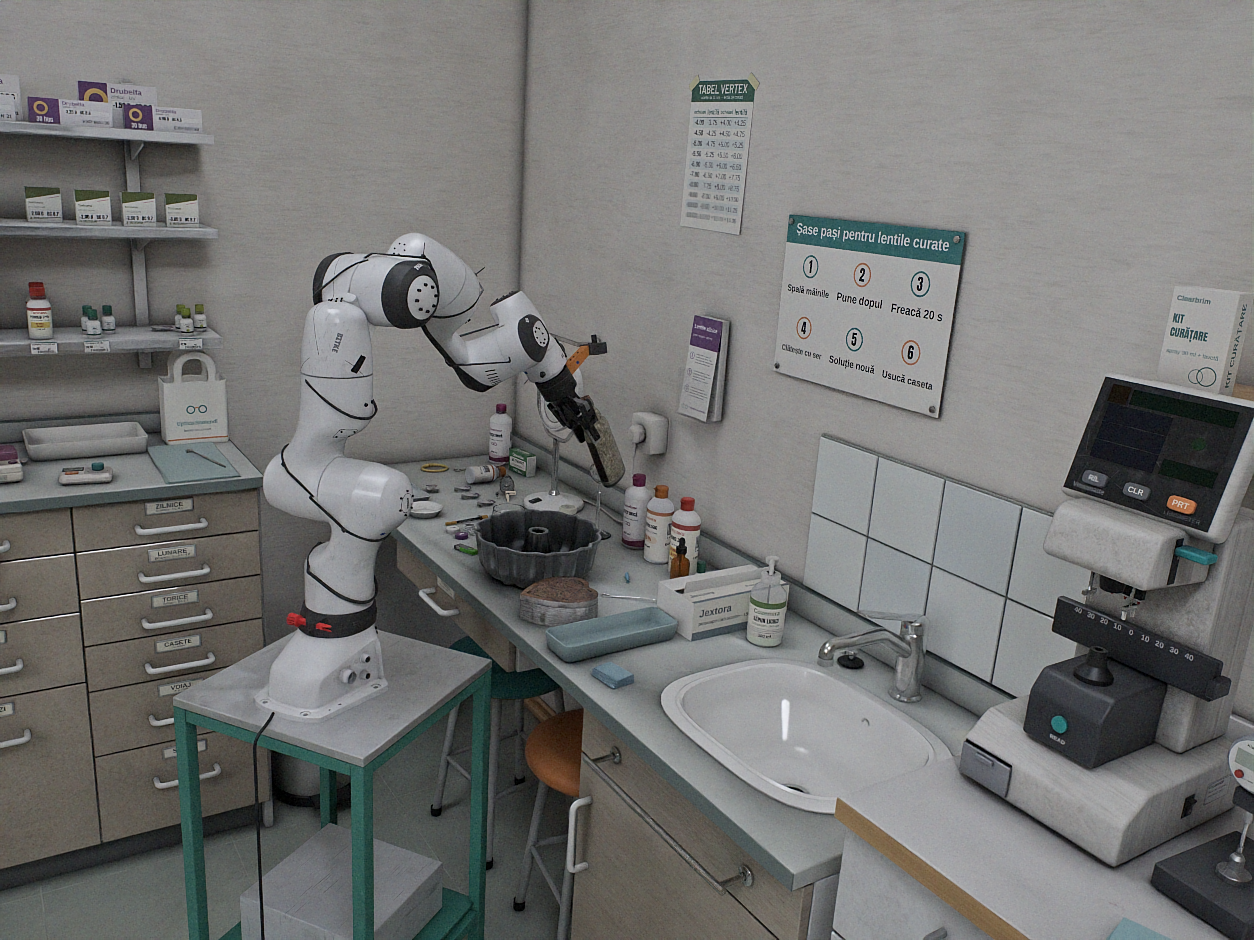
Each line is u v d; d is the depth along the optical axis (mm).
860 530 1890
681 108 2235
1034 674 1602
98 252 2372
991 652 1668
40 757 2175
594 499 2693
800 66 1917
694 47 2176
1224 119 1295
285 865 1906
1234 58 1278
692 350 2229
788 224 1975
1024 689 1620
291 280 2619
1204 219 1328
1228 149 1294
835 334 1898
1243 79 1271
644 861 1634
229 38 2398
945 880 1076
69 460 2269
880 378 1815
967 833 1149
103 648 2184
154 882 2310
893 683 1747
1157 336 1395
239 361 2604
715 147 2148
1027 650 1609
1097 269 1459
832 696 1779
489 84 2757
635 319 2468
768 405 2089
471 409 2984
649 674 1772
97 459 2289
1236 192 1291
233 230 2514
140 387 2497
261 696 1674
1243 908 1007
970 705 1710
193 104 2395
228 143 2457
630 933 1695
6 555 2038
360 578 1682
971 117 1612
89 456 2295
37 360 2365
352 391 1592
